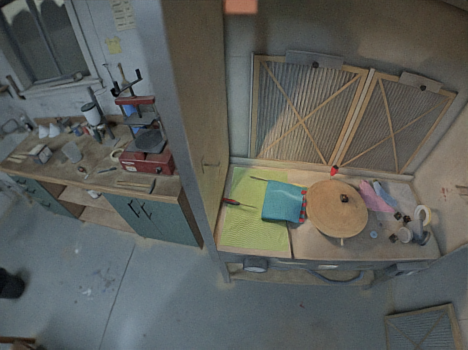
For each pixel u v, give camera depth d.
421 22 0.514
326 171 1.183
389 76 0.694
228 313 1.375
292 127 0.989
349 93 0.804
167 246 1.745
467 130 0.688
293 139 1.065
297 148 1.109
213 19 0.547
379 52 0.649
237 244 0.903
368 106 0.834
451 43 0.526
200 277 1.567
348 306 1.356
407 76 0.665
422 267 0.795
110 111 1.432
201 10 0.434
